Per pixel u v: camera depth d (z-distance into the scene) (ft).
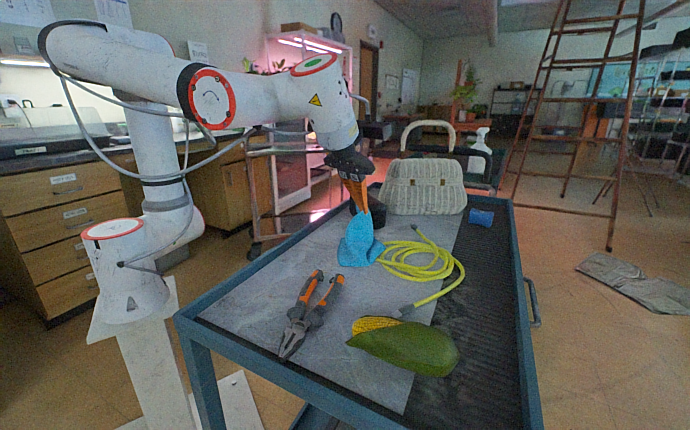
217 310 1.606
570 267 6.839
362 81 19.603
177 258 6.948
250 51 10.138
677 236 8.359
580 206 10.680
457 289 1.784
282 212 10.159
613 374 4.192
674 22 22.303
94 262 2.058
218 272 6.662
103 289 2.141
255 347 1.371
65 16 5.800
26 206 4.283
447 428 1.034
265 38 10.411
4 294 5.650
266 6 10.462
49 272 4.640
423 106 31.298
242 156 7.903
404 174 3.088
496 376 1.226
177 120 7.418
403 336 1.191
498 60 28.114
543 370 4.255
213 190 7.762
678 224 9.151
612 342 4.740
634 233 8.548
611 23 23.859
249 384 4.053
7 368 4.299
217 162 7.342
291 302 1.668
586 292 5.959
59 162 4.439
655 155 15.749
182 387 2.702
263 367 1.197
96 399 3.854
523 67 27.398
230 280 1.759
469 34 28.225
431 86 31.564
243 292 1.755
